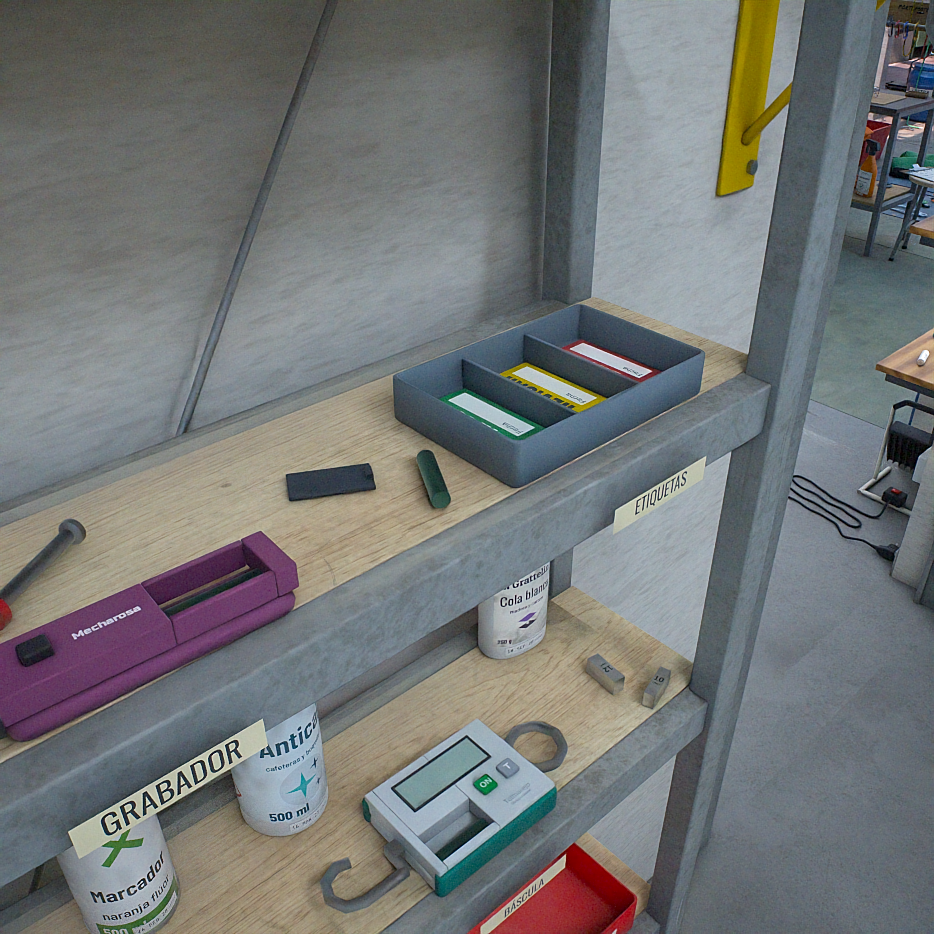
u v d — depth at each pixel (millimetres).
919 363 2282
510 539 471
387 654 440
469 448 515
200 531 468
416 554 451
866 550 2550
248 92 527
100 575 438
